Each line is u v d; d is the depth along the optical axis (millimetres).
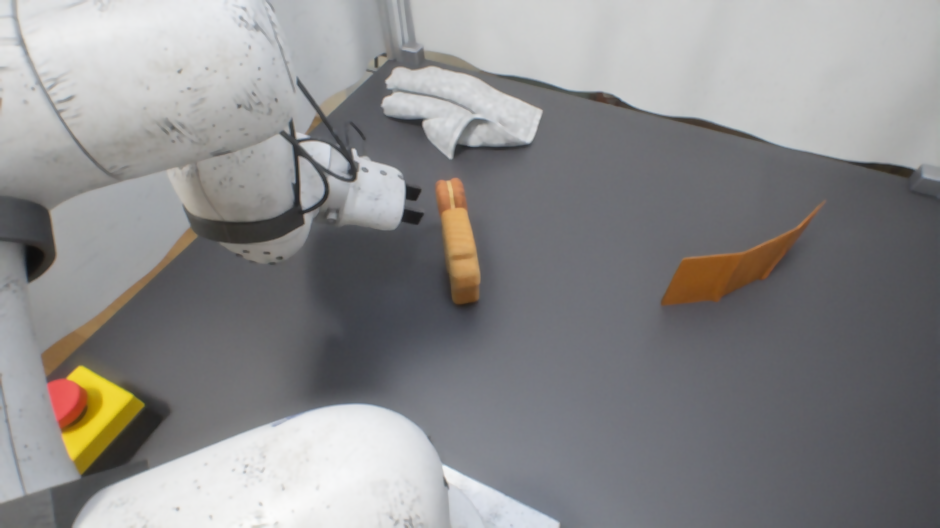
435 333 529
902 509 417
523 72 822
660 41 683
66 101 183
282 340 528
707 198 646
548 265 583
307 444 170
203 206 344
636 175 675
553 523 406
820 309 539
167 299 563
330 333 532
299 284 572
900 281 560
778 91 667
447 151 697
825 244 595
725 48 664
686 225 618
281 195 363
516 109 732
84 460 413
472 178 677
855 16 567
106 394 436
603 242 603
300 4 683
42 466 178
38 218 197
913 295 548
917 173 642
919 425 460
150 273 1491
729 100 709
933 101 605
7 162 186
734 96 702
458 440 459
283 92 220
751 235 606
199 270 588
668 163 689
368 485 162
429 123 709
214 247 609
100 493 172
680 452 449
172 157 216
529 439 459
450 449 454
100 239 523
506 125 718
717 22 640
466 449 454
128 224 546
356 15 787
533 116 742
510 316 541
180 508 157
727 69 683
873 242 596
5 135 181
